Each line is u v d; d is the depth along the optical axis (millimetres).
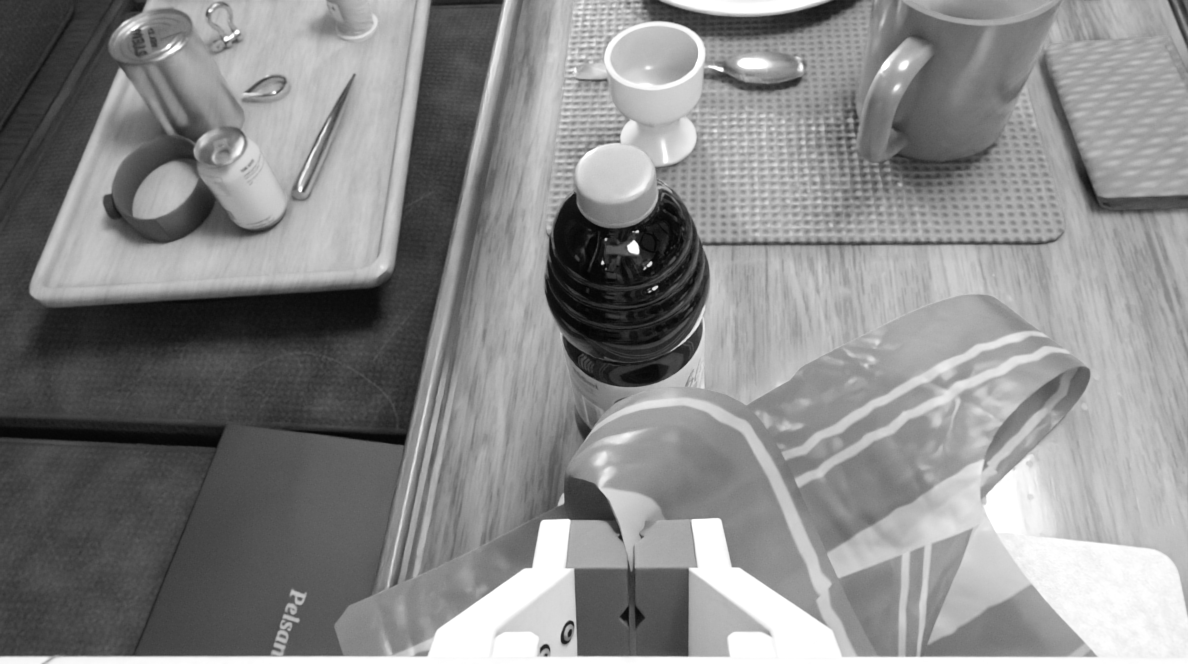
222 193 723
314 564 655
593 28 537
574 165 476
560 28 544
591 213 255
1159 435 365
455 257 433
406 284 812
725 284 428
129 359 798
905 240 428
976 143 433
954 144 431
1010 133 458
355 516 676
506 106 511
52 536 705
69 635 654
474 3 1065
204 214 781
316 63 892
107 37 1098
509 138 497
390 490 688
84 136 971
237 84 884
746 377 399
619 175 251
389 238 739
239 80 887
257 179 726
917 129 428
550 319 427
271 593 643
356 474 695
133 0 1145
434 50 988
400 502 365
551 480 381
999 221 428
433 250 834
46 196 927
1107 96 455
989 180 443
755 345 407
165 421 768
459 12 1036
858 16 519
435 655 109
